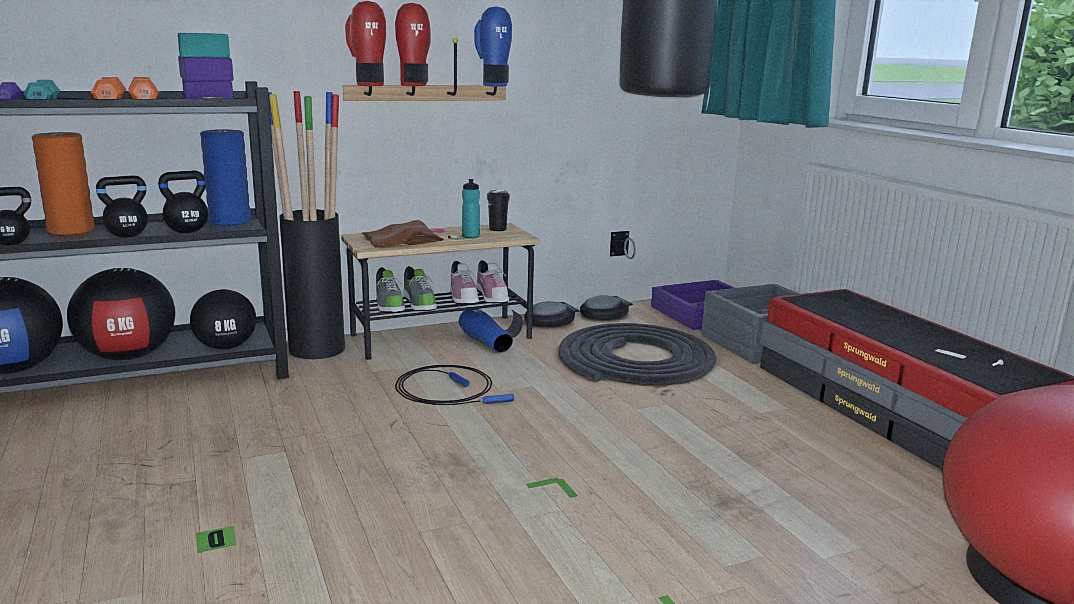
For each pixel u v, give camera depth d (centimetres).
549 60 348.3
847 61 349.8
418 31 306.5
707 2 283.1
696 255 409.8
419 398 286.4
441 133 338.6
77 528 207.6
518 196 361.0
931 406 249.4
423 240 322.2
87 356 289.9
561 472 240.8
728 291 350.9
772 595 189.6
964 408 237.2
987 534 180.3
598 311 370.5
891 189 303.9
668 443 260.0
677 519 218.7
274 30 301.7
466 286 334.1
